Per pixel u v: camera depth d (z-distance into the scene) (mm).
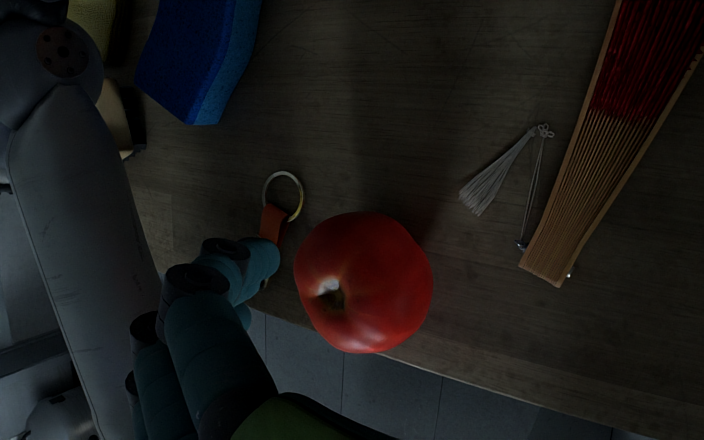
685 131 162
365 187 244
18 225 2123
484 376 224
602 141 172
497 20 194
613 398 191
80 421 1917
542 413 498
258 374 73
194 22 256
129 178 361
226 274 105
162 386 92
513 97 197
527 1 186
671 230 170
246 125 282
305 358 1419
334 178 254
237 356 75
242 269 114
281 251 281
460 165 215
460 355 230
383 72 228
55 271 233
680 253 169
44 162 225
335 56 241
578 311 195
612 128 169
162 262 354
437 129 218
